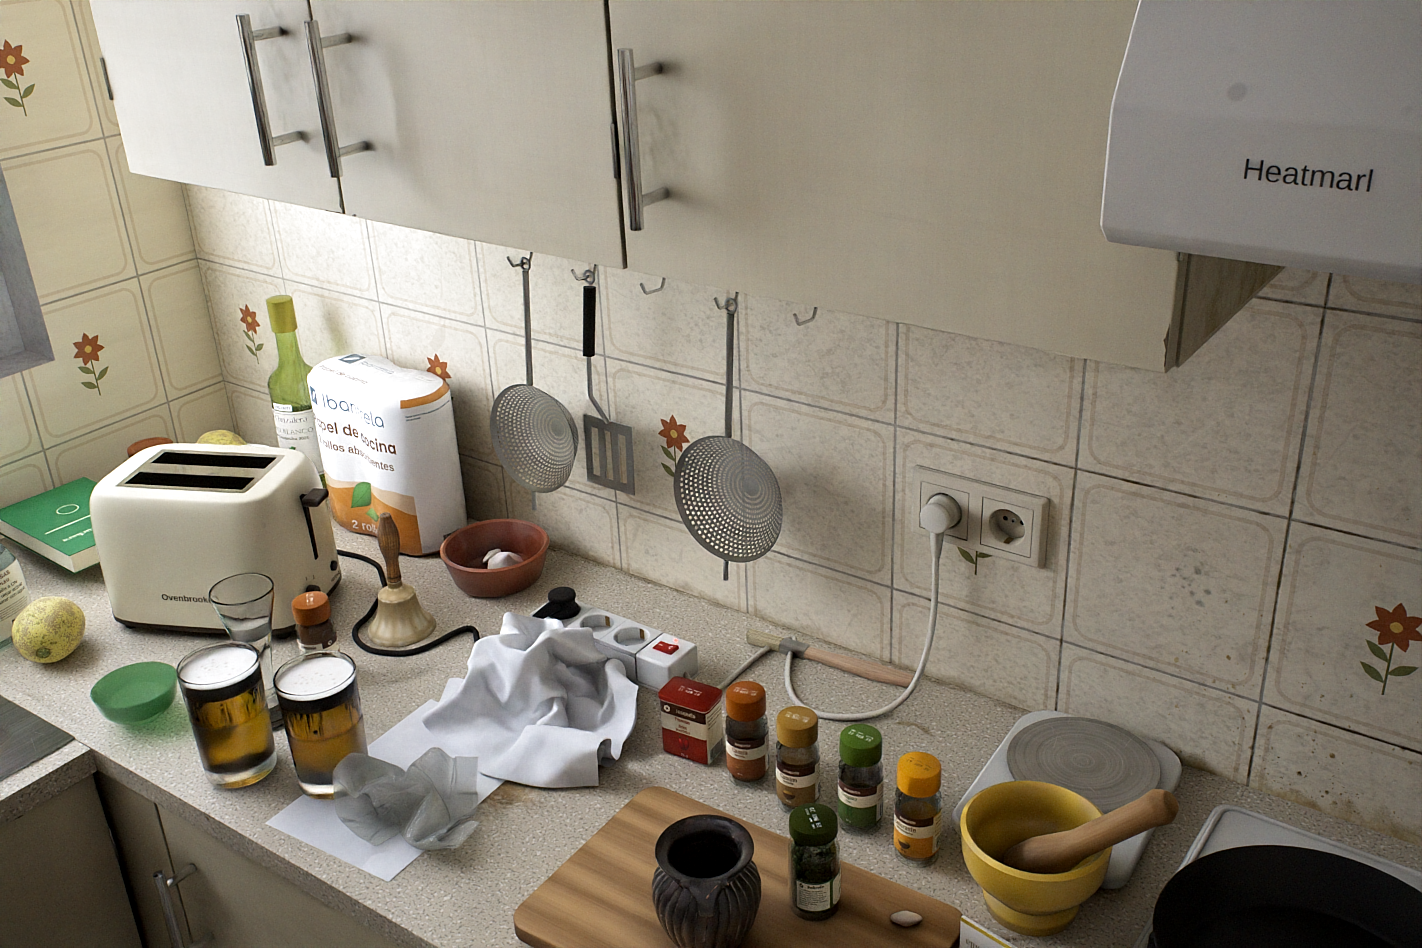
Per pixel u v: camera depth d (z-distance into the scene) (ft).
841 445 4.980
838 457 5.009
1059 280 3.061
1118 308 3.006
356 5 4.022
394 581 5.459
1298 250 2.258
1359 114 2.138
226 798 4.680
